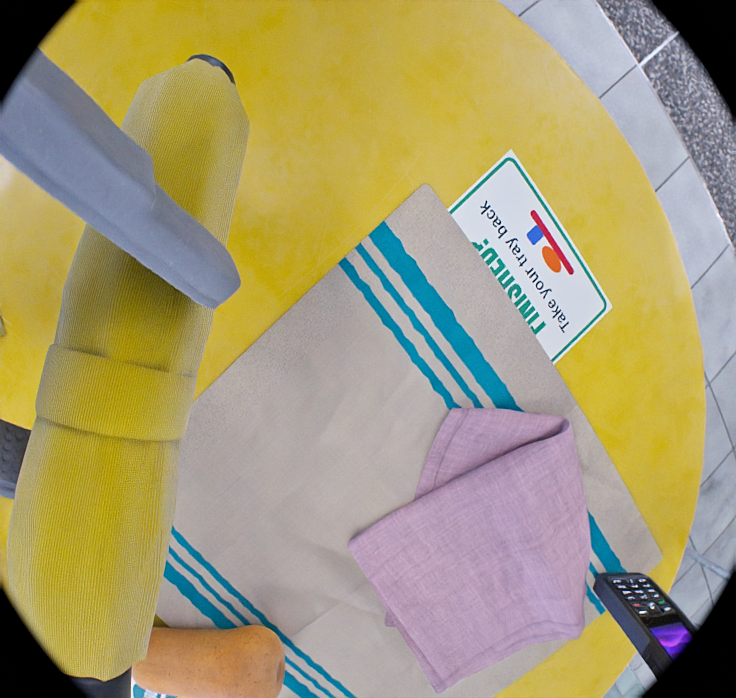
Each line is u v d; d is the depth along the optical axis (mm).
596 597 301
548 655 310
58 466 96
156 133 113
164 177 113
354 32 227
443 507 267
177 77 117
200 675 244
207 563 281
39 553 89
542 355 263
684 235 1003
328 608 290
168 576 281
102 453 100
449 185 244
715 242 1010
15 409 257
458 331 259
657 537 295
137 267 106
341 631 295
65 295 104
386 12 225
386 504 277
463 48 231
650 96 937
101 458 100
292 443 266
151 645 259
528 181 245
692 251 1012
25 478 98
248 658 246
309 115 235
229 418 263
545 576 267
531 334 260
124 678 107
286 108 233
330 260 249
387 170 242
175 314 114
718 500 1156
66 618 89
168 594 285
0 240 237
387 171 242
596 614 304
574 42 911
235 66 228
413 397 265
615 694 805
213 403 261
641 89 934
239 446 266
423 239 248
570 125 240
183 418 124
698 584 1218
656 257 257
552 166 244
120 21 218
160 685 245
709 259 1017
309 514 275
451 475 274
